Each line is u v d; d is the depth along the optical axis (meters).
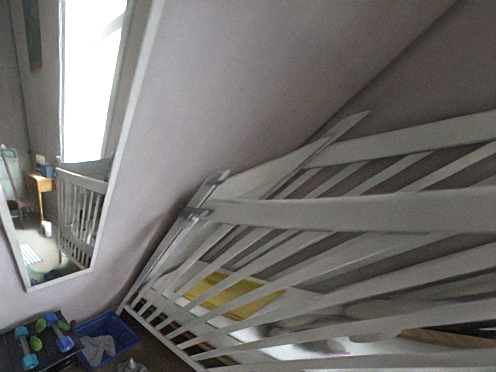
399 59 0.711
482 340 0.659
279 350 0.632
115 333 1.201
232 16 0.355
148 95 0.344
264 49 0.427
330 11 0.462
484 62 0.664
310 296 0.823
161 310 0.839
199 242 0.932
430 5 0.624
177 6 0.304
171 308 0.841
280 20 0.410
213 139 0.510
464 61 0.673
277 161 0.667
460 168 0.674
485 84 0.666
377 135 0.714
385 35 0.609
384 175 0.721
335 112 0.759
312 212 0.429
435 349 0.654
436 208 0.373
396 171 0.711
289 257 0.896
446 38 0.681
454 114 0.685
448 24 0.679
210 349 0.751
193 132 0.455
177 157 0.479
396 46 0.670
